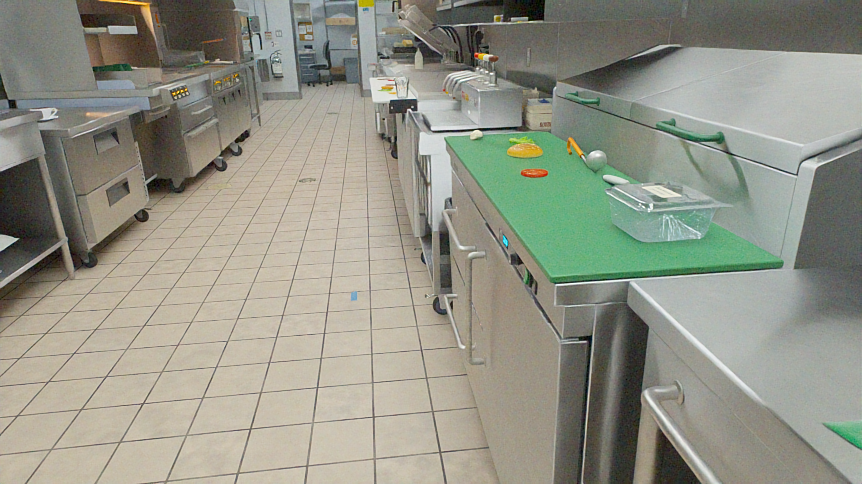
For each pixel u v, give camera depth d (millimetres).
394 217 4098
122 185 3653
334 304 2819
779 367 623
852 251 898
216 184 5093
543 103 2698
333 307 2789
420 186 2831
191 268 3293
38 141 2925
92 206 3195
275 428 1953
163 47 6655
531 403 1096
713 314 736
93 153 3247
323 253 3467
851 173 852
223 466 1792
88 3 5016
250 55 7410
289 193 4765
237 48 6973
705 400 676
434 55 7270
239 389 2170
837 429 527
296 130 7763
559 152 1687
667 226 1055
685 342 694
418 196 3137
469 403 2055
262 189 4903
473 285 1706
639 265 889
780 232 919
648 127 1324
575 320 885
